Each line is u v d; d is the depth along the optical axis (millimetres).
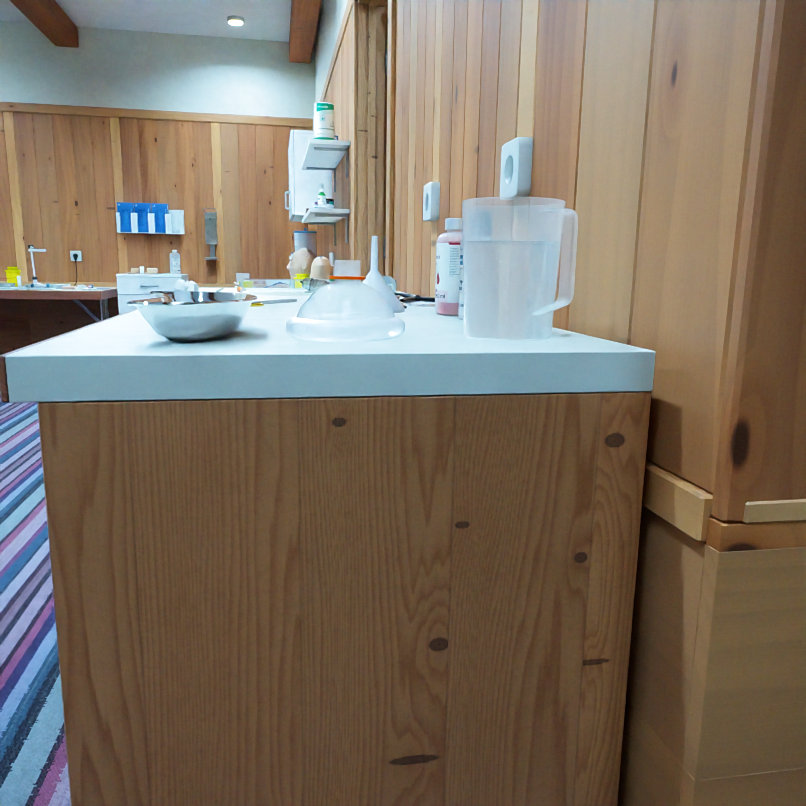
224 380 593
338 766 684
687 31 645
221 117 5987
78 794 642
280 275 6331
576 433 661
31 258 5856
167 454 597
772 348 584
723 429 603
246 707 655
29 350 593
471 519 659
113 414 583
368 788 695
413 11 1870
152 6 5199
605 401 660
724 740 653
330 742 677
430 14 1673
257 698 655
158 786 655
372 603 657
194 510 611
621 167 771
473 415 639
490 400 639
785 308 579
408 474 639
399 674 677
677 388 671
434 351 631
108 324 841
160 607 622
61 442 580
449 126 1514
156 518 606
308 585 643
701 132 627
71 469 586
